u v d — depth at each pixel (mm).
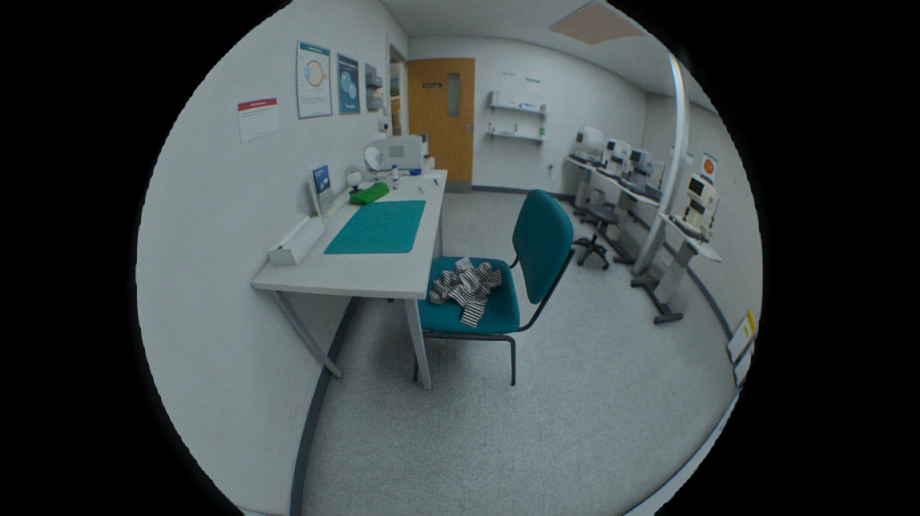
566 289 1544
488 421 859
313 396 820
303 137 684
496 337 750
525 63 1875
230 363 387
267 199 566
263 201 547
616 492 413
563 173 2927
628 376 930
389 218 787
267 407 504
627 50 740
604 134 2369
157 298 129
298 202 757
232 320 426
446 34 1637
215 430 220
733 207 671
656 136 1848
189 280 261
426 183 1145
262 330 566
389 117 1709
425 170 1406
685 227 862
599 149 2128
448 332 772
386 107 1533
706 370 713
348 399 915
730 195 677
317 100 681
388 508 509
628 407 780
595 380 959
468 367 1092
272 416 514
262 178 517
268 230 597
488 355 1147
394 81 7888
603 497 423
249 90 286
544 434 778
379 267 562
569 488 530
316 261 587
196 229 275
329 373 996
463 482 631
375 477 624
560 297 1480
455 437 803
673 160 932
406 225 738
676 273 1100
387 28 1044
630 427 684
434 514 504
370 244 646
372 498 537
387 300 1465
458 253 1898
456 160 2811
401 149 1375
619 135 2307
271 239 619
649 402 756
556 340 1199
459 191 3115
